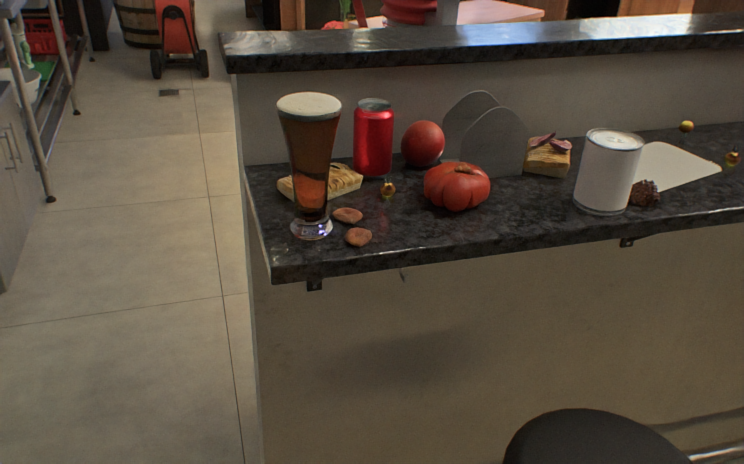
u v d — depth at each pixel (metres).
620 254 1.445
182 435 1.908
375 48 1.033
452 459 1.650
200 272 2.634
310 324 1.292
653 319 1.593
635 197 0.998
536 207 0.981
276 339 1.286
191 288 2.537
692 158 1.138
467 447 1.643
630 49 1.161
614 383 1.681
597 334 1.563
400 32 1.132
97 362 2.164
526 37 1.129
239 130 1.068
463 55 1.073
